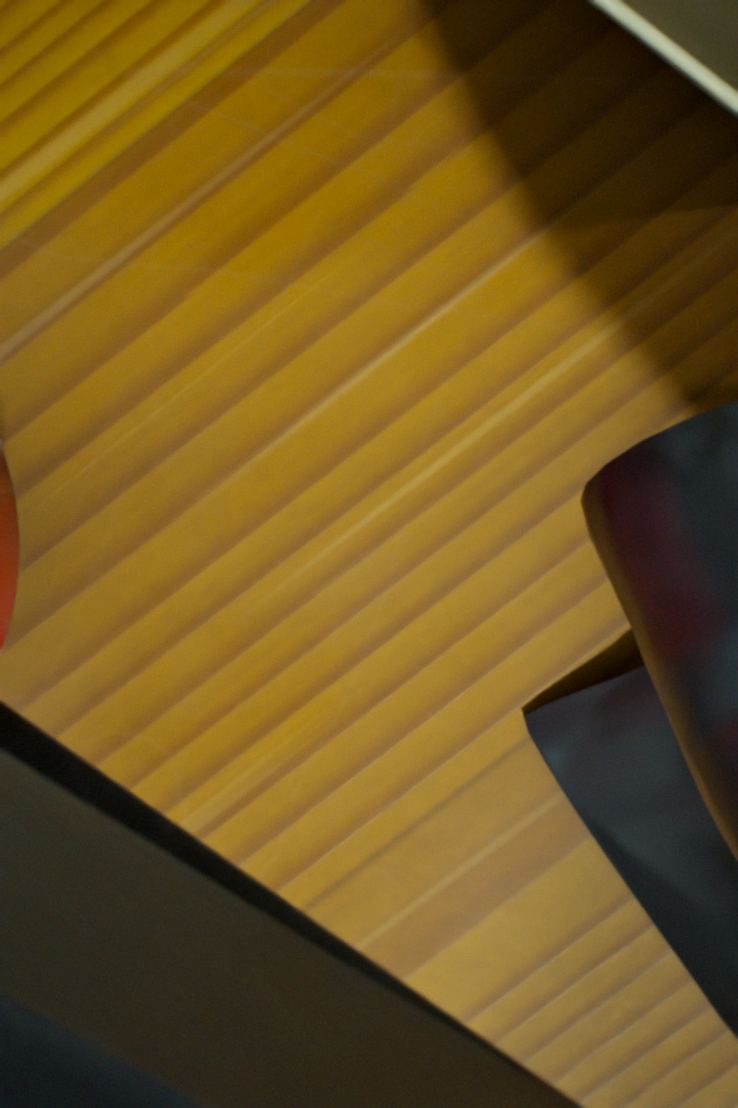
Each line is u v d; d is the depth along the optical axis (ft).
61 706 0.940
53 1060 0.263
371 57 0.913
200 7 0.914
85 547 0.934
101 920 0.293
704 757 0.699
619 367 0.919
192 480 0.930
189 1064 0.277
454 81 0.912
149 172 0.921
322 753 0.937
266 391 0.926
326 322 0.922
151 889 0.313
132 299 0.925
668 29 0.901
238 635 0.934
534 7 0.909
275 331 0.924
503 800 0.935
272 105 0.916
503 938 0.940
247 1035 0.296
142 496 0.932
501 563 0.927
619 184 0.913
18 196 0.924
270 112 0.917
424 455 0.925
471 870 0.938
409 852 0.939
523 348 0.920
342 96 0.915
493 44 0.910
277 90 0.916
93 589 0.936
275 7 0.913
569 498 0.924
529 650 0.930
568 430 0.922
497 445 0.923
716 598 0.690
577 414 0.921
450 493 0.926
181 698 0.938
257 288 0.923
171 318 0.925
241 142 0.918
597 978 0.939
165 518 0.932
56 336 0.928
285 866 0.941
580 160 0.913
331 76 0.914
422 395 0.923
